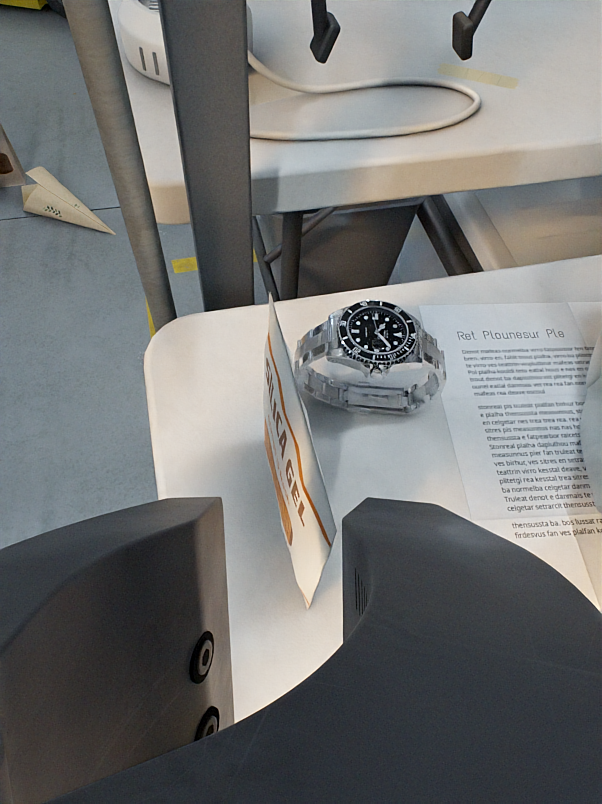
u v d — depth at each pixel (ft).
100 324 4.120
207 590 0.311
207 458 0.947
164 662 0.267
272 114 1.514
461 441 0.994
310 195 1.471
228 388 1.026
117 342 4.040
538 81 1.695
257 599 0.827
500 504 0.932
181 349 1.067
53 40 6.262
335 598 0.835
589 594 0.860
